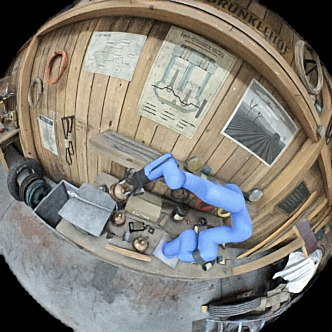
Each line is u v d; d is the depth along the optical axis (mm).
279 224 1250
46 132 823
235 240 370
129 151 637
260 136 630
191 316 680
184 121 669
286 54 259
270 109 518
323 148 397
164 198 1099
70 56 439
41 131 822
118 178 1030
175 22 323
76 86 582
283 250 397
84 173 1074
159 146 792
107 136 653
